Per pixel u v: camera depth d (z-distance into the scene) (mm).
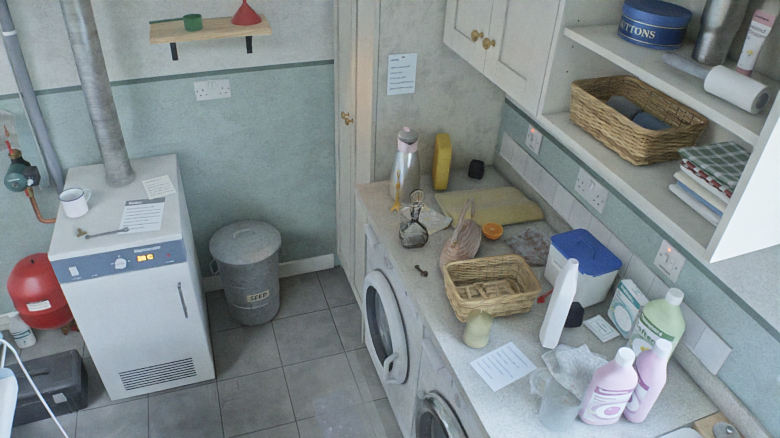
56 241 1849
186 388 2381
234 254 2429
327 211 2848
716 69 938
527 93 1427
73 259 1826
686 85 992
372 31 1805
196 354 2276
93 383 2371
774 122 792
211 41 2161
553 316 1417
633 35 1168
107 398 2313
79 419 2220
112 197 2076
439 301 1613
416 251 1795
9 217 2285
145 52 2098
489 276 1669
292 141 2546
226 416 2279
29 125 2100
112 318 2024
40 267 2265
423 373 1821
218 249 2459
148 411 2275
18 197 2250
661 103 1295
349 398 2382
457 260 1616
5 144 2031
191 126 2339
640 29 1151
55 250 1811
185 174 2459
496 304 1513
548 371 1418
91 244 1845
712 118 913
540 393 1361
